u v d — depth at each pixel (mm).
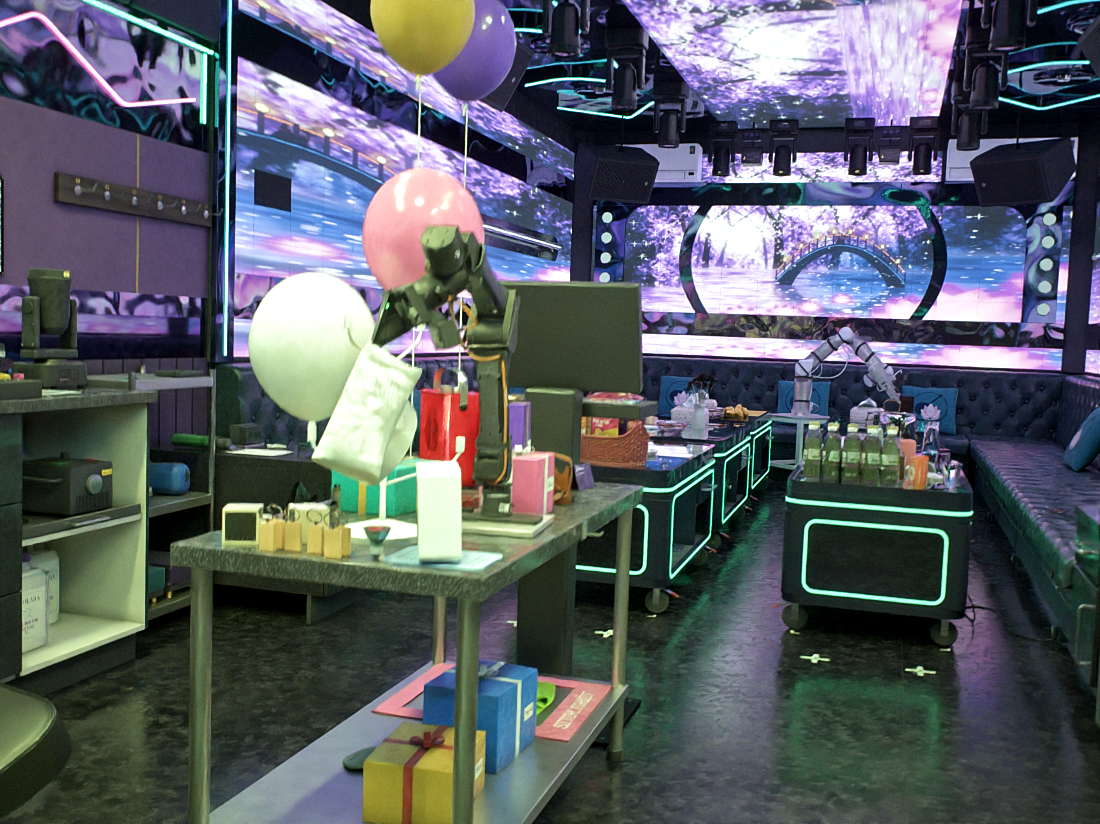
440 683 2374
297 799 2161
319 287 2028
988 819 2648
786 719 3293
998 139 8672
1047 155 7676
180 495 4138
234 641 3885
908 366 9199
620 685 2910
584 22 5251
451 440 2723
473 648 1815
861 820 2617
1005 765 2993
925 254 9104
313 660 3700
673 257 9735
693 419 6383
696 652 3956
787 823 2586
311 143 5433
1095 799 2788
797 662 3878
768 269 9493
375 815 2066
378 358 1833
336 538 1864
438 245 1812
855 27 6307
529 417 2760
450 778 2029
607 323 3019
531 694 2475
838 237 9303
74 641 3389
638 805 2655
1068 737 3227
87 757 2822
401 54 2547
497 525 2171
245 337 4976
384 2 2499
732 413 7445
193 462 4259
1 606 2992
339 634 4020
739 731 3178
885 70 7278
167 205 4293
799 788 2790
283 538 1941
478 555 1927
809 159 9335
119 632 3503
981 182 8063
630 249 9846
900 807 2698
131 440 3586
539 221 8946
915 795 2773
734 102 8439
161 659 3651
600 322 3024
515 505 2339
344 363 2020
